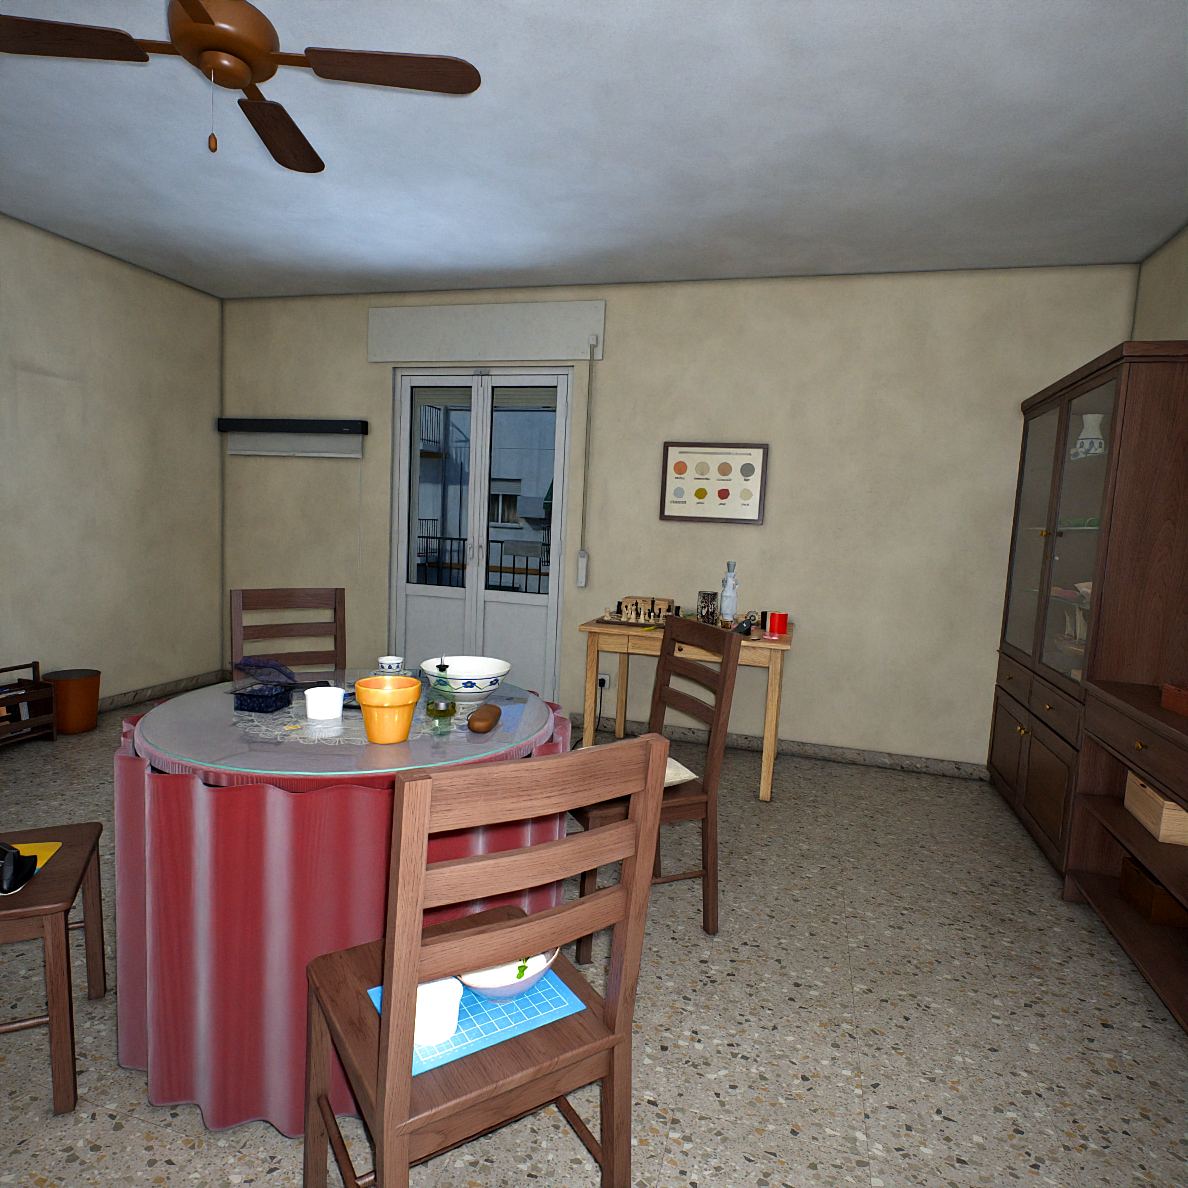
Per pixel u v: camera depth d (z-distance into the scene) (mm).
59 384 3918
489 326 4409
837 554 3984
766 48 2059
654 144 2615
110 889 2380
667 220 3270
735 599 3857
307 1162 1341
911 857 2909
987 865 2871
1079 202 2899
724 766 3890
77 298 3976
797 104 2324
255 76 1579
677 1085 1672
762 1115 1598
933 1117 1616
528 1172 1432
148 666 4590
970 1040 1869
